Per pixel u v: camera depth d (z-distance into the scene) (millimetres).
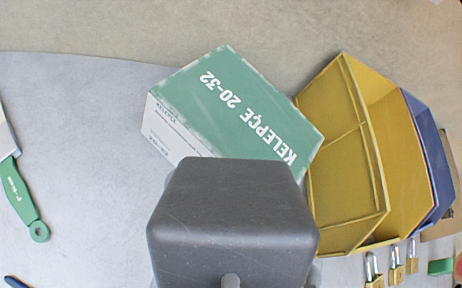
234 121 215
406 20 219
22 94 220
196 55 307
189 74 218
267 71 340
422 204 252
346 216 239
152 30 261
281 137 228
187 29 264
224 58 243
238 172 60
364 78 307
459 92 339
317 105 314
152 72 300
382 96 343
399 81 340
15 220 172
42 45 245
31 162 201
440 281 384
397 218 290
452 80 309
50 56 252
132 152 251
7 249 156
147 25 252
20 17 191
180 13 241
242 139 210
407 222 270
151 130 243
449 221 328
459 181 324
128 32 258
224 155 198
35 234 169
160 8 232
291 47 294
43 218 187
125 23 245
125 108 267
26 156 200
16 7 175
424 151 277
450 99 368
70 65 259
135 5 223
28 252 166
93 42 263
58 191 204
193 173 59
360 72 296
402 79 334
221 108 215
